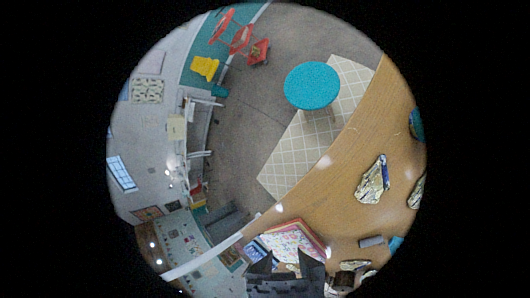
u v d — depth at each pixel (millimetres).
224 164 1980
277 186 1202
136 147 1019
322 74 328
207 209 4354
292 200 248
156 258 1115
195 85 1363
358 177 143
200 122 2057
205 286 1324
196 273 1629
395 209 81
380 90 82
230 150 1743
